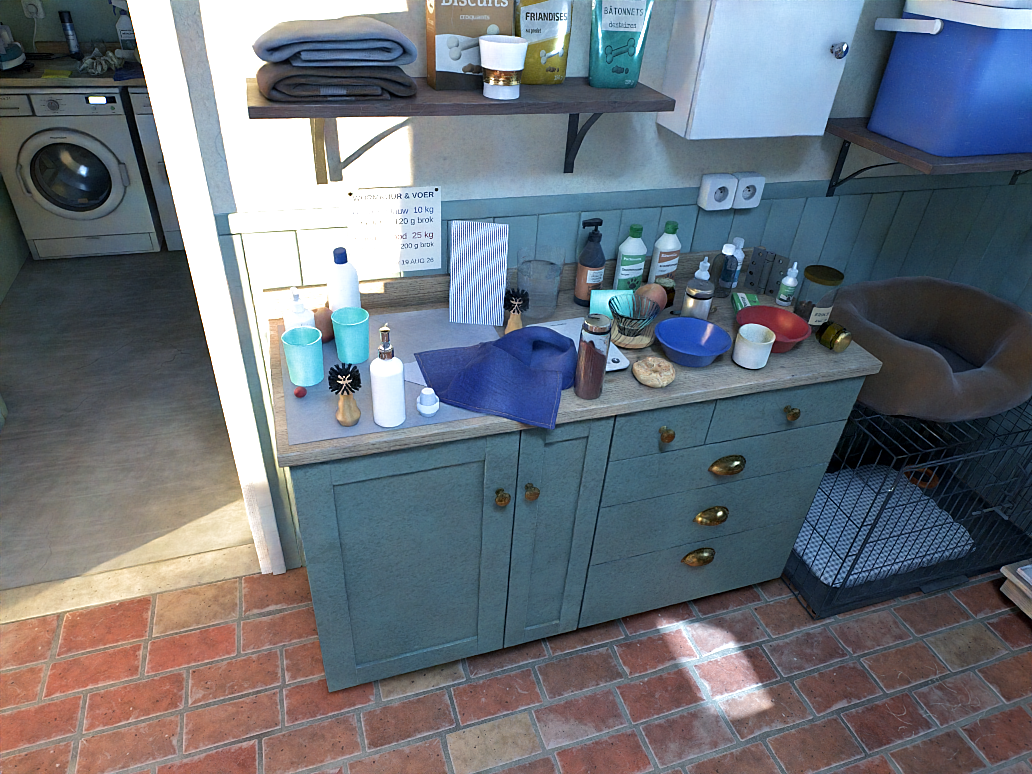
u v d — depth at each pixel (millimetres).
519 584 1647
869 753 1712
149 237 3659
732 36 1392
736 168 1762
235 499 2284
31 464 2359
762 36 1412
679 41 1475
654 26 1491
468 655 1750
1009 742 1755
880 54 1706
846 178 1819
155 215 3726
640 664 1874
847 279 2106
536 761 1644
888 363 1689
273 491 1877
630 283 1725
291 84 1154
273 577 2036
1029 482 2350
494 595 1641
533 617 1759
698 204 1769
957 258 2211
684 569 1838
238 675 1777
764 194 1826
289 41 1113
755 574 1971
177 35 1219
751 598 2079
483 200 1588
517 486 1451
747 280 1847
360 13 1303
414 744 1660
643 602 1868
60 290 3346
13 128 3199
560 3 1333
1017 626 2054
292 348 1307
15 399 2643
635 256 1683
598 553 1676
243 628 1890
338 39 1138
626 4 1332
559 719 1733
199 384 2792
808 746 1716
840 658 1927
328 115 1173
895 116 1586
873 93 1762
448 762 1632
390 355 1205
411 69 1387
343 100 1186
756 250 1796
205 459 2433
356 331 1392
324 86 1170
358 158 1453
